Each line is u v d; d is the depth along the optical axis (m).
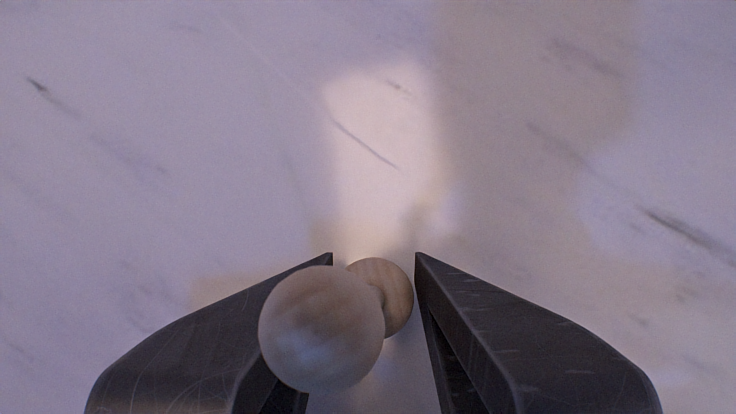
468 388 0.113
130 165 0.166
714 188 0.154
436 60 0.164
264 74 0.167
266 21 0.169
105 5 0.173
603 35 0.162
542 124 0.160
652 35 0.161
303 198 0.161
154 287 0.161
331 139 0.163
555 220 0.156
